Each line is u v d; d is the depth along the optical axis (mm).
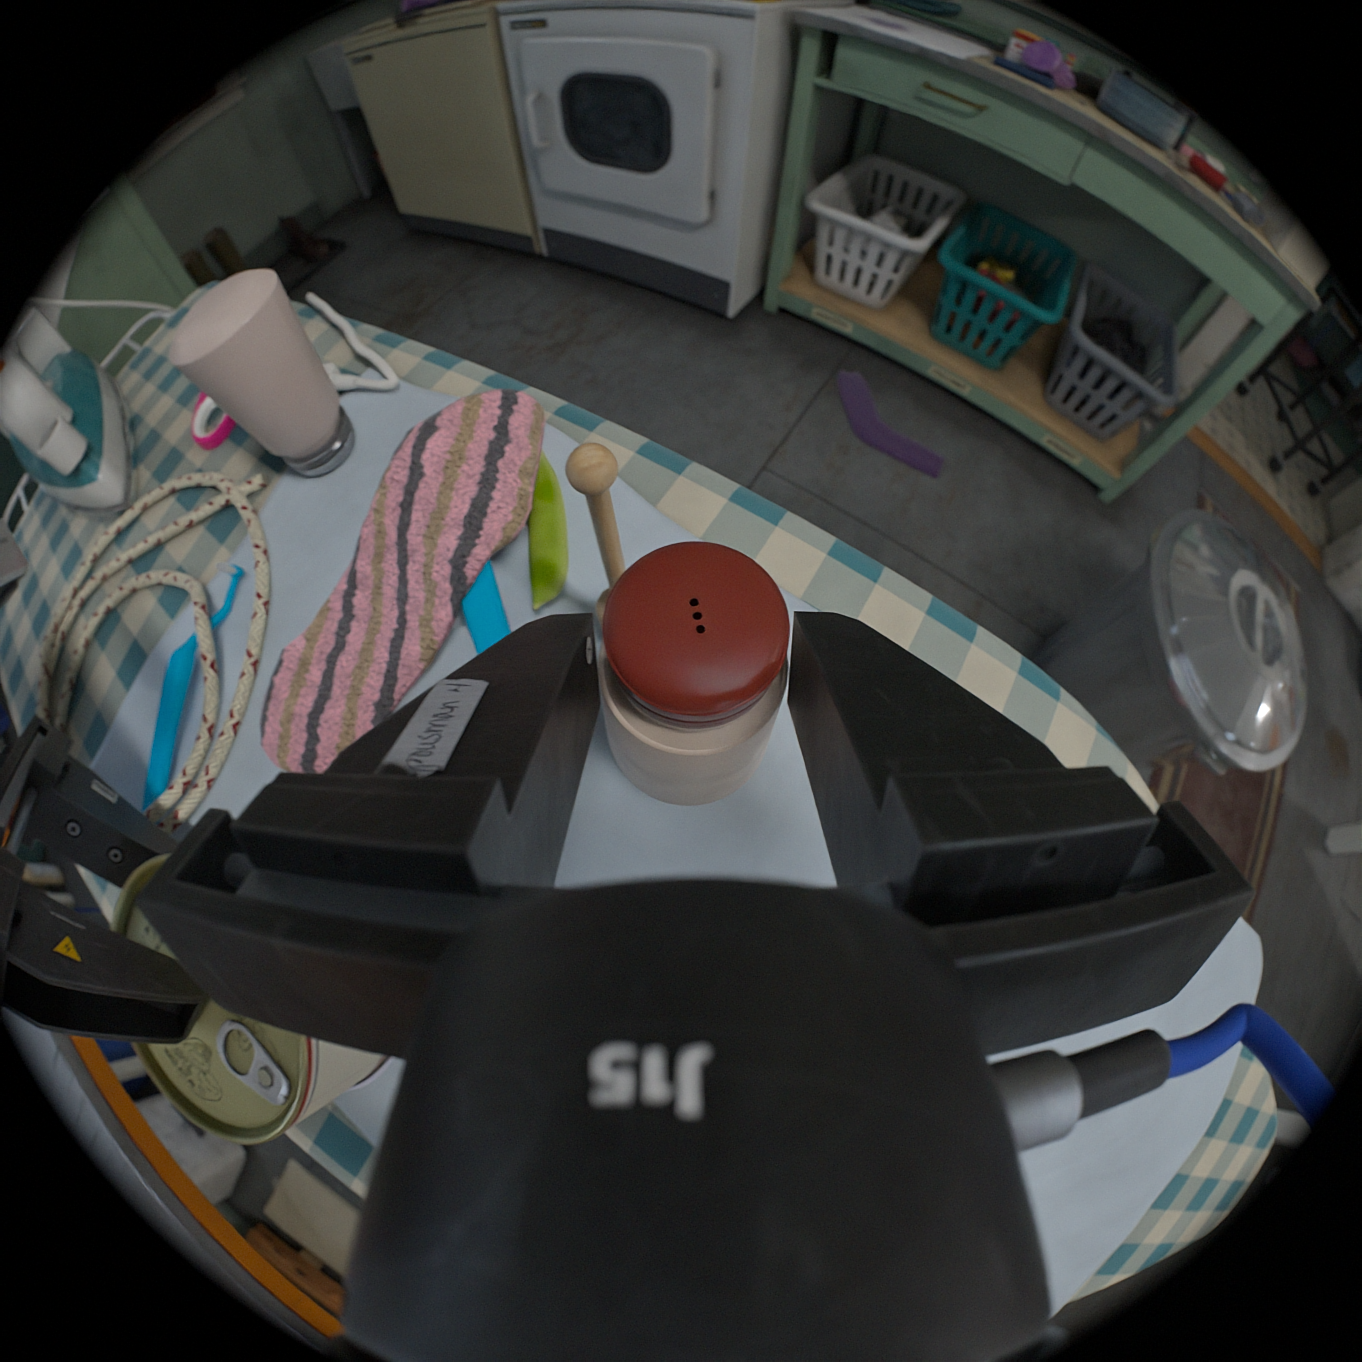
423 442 204
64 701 205
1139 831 55
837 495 1256
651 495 243
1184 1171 152
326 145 1356
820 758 104
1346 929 935
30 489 1073
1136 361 1115
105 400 239
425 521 203
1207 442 1394
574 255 1409
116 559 227
